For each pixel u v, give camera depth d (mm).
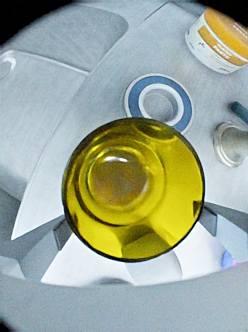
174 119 157
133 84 144
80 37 215
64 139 154
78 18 161
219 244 208
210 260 209
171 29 159
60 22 172
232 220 70
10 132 322
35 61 306
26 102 321
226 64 152
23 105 321
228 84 184
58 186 158
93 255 173
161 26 155
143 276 129
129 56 155
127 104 146
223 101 185
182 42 164
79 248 169
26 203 153
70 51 268
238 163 188
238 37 101
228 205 203
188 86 173
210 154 188
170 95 159
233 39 103
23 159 339
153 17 151
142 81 146
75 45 243
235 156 175
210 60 159
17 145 331
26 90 316
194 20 162
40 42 241
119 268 181
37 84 320
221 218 79
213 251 207
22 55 291
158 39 158
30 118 330
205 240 201
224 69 166
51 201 158
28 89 317
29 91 318
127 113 147
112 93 158
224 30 100
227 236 72
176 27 159
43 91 327
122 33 172
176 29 160
